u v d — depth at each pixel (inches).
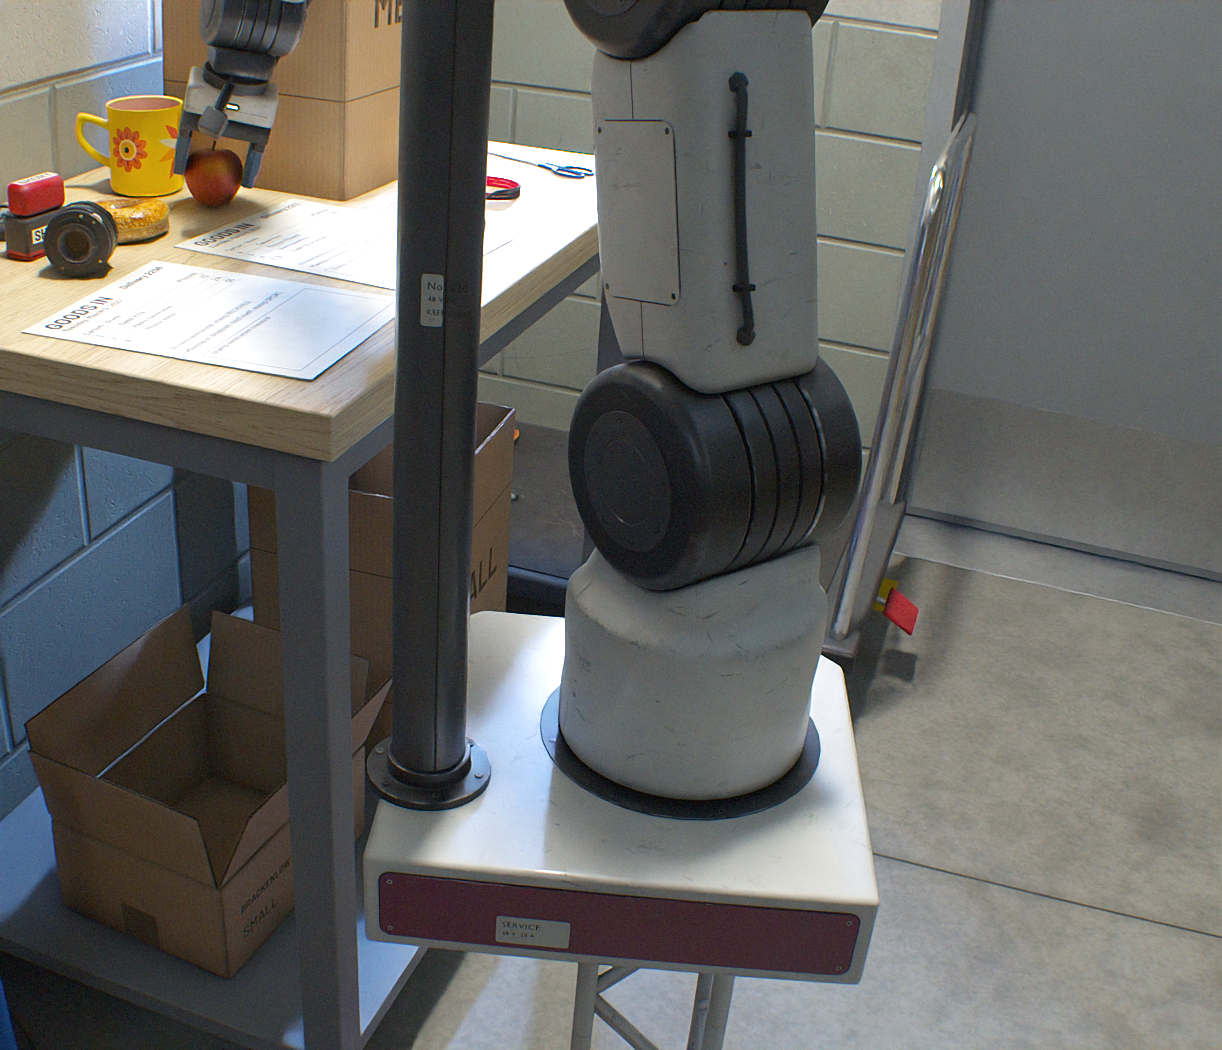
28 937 61.42
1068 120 101.84
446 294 33.00
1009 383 111.85
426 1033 66.84
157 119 60.51
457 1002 68.79
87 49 64.03
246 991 60.00
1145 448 110.18
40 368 45.22
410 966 62.71
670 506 36.06
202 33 56.14
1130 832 83.79
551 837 38.40
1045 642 103.07
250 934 61.22
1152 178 101.50
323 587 46.10
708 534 35.65
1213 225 101.37
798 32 34.50
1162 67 97.92
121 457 74.62
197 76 57.39
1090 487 113.07
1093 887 79.16
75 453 70.60
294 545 45.74
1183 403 107.72
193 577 84.44
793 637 38.73
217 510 85.53
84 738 62.53
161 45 69.48
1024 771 88.82
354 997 56.28
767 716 39.21
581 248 61.30
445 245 32.45
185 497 81.70
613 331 75.06
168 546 81.02
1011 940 75.00
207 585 86.23
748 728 39.07
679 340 35.46
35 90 61.28
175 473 80.12
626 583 39.11
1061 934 75.56
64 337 46.35
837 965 37.91
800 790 40.95
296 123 62.18
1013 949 74.38
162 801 69.18
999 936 75.25
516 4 105.27
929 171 100.17
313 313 49.70
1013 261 107.69
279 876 62.55
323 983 54.58
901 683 97.02
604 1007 44.61
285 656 47.89
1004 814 84.81
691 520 35.59
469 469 35.67
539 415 119.60
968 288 109.77
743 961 38.01
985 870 80.11
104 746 63.86
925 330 96.75
